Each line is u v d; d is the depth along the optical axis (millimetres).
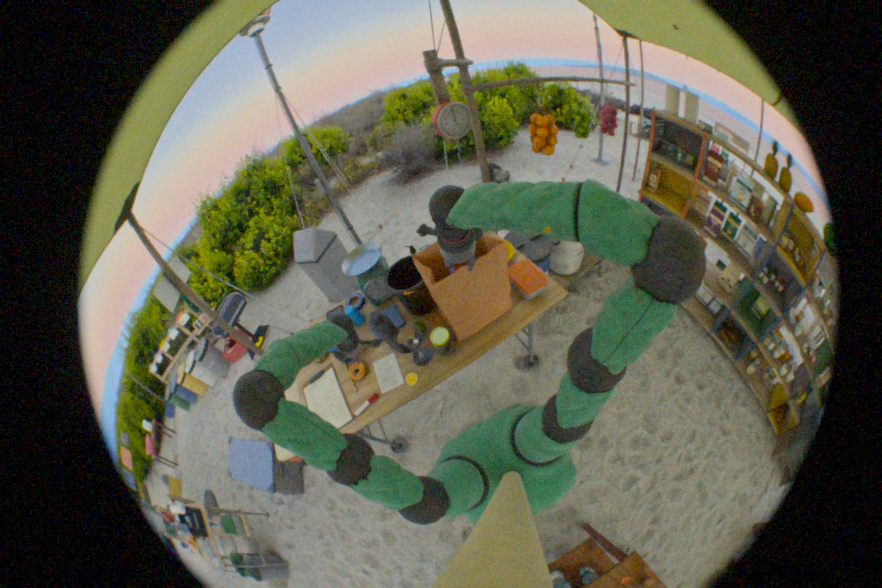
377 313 830
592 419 393
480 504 464
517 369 1587
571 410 356
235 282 3021
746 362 861
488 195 306
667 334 1396
